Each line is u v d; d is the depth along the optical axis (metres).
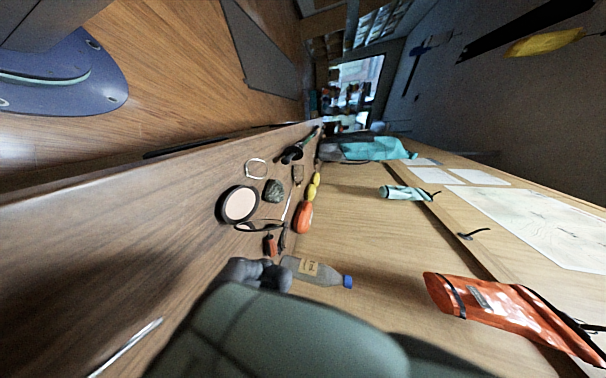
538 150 0.991
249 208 0.194
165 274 0.105
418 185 0.813
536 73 1.034
